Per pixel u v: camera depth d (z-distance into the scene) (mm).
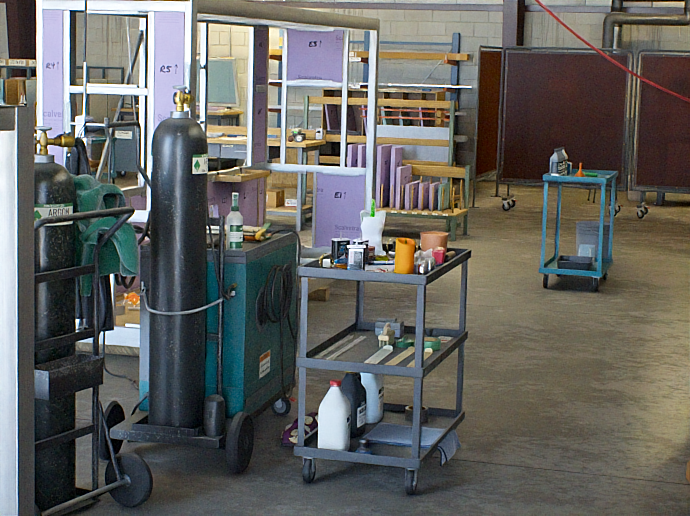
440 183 13739
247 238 6290
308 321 9115
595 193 17439
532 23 19807
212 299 5929
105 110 21196
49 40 7671
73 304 5143
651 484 5767
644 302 10201
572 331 9020
